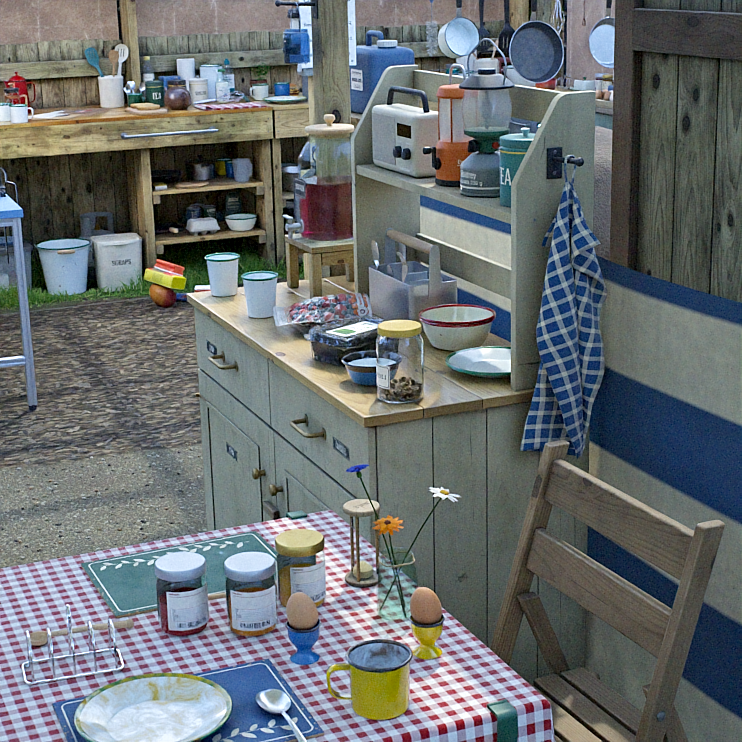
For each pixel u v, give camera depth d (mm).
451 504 2844
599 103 7249
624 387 2816
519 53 5789
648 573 2831
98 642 2112
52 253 7497
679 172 2847
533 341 2826
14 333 6852
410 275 3414
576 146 2757
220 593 2220
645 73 2909
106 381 6046
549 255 2722
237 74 8227
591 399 2829
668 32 2782
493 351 3058
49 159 7931
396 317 3335
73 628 2124
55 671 2030
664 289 2654
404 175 3265
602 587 2367
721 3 2664
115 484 4879
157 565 2108
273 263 7888
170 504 4691
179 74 7978
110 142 7370
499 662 2025
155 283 7286
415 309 3262
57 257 7502
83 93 7918
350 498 2866
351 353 2956
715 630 2641
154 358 6377
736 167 2683
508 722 1885
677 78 2816
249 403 3394
